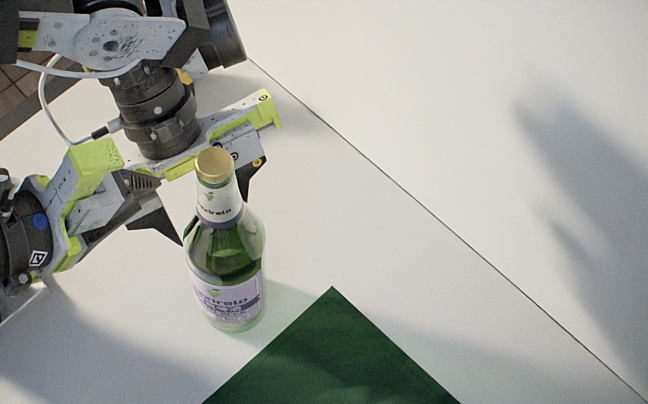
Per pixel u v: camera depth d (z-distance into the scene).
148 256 0.900
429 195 0.916
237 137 0.711
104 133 0.680
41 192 0.544
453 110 0.774
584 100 0.627
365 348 0.861
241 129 0.709
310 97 0.976
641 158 0.618
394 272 0.903
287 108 0.996
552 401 0.841
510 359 0.861
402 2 0.721
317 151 0.970
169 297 0.879
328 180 0.953
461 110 0.764
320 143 0.975
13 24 0.528
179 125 0.663
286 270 0.899
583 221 0.730
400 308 0.884
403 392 0.840
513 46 0.650
